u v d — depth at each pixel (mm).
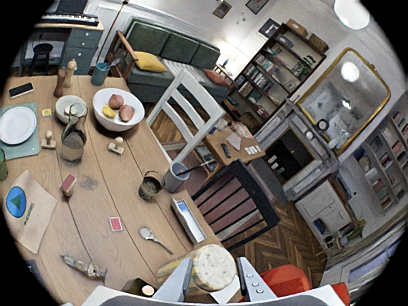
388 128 2020
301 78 2763
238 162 965
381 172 2167
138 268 476
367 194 2357
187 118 2710
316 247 2489
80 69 1757
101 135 718
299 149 2856
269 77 3317
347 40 2001
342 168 2674
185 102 1185
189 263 103
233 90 3760
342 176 2673
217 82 2885
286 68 2831
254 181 928
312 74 2535
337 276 1770
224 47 3481
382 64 1684
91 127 708
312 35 2429
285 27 2800
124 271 443
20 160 405
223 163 1724
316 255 2321
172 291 72
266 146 3164
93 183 571
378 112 1887
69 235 407
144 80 1977
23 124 464
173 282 80
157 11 2080
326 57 2394
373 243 1665
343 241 2080
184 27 2603
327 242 2553
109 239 485
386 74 1677
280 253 1964
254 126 3647
